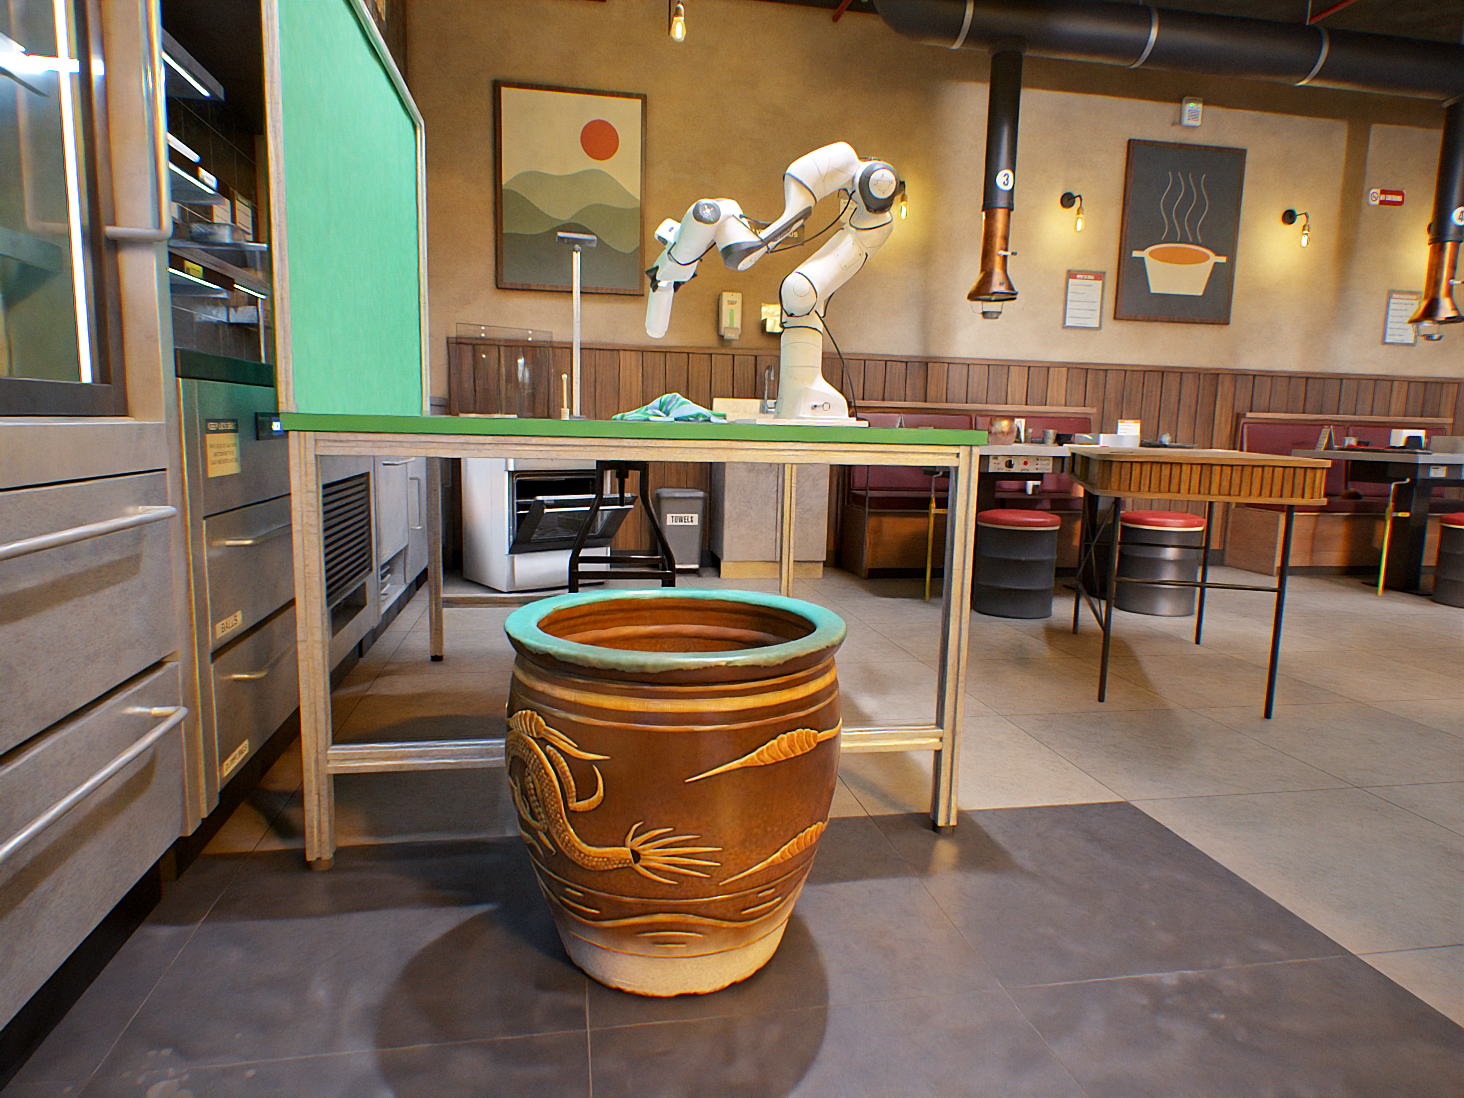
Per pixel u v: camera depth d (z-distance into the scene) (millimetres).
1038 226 5239
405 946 1406
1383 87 4514
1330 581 5206
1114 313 5389
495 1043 1194
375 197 2271
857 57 4919
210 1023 1219
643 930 1238
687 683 1166
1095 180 5263
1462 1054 1220
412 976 1332
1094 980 1364
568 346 4837
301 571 1555
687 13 4730
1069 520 5050
